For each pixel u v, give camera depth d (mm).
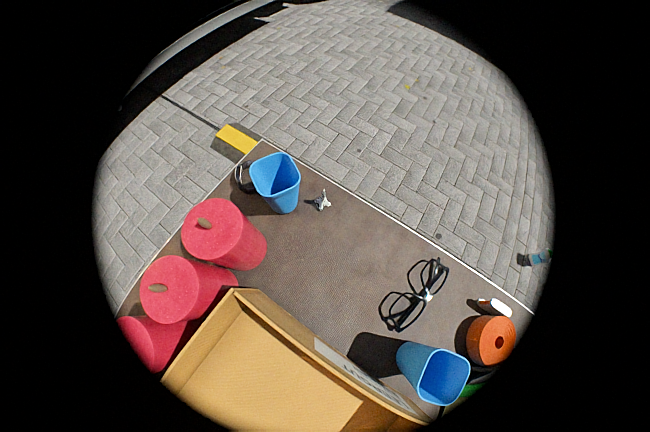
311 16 2042
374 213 375
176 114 1437
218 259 220
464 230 1215
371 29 1990
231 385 265
